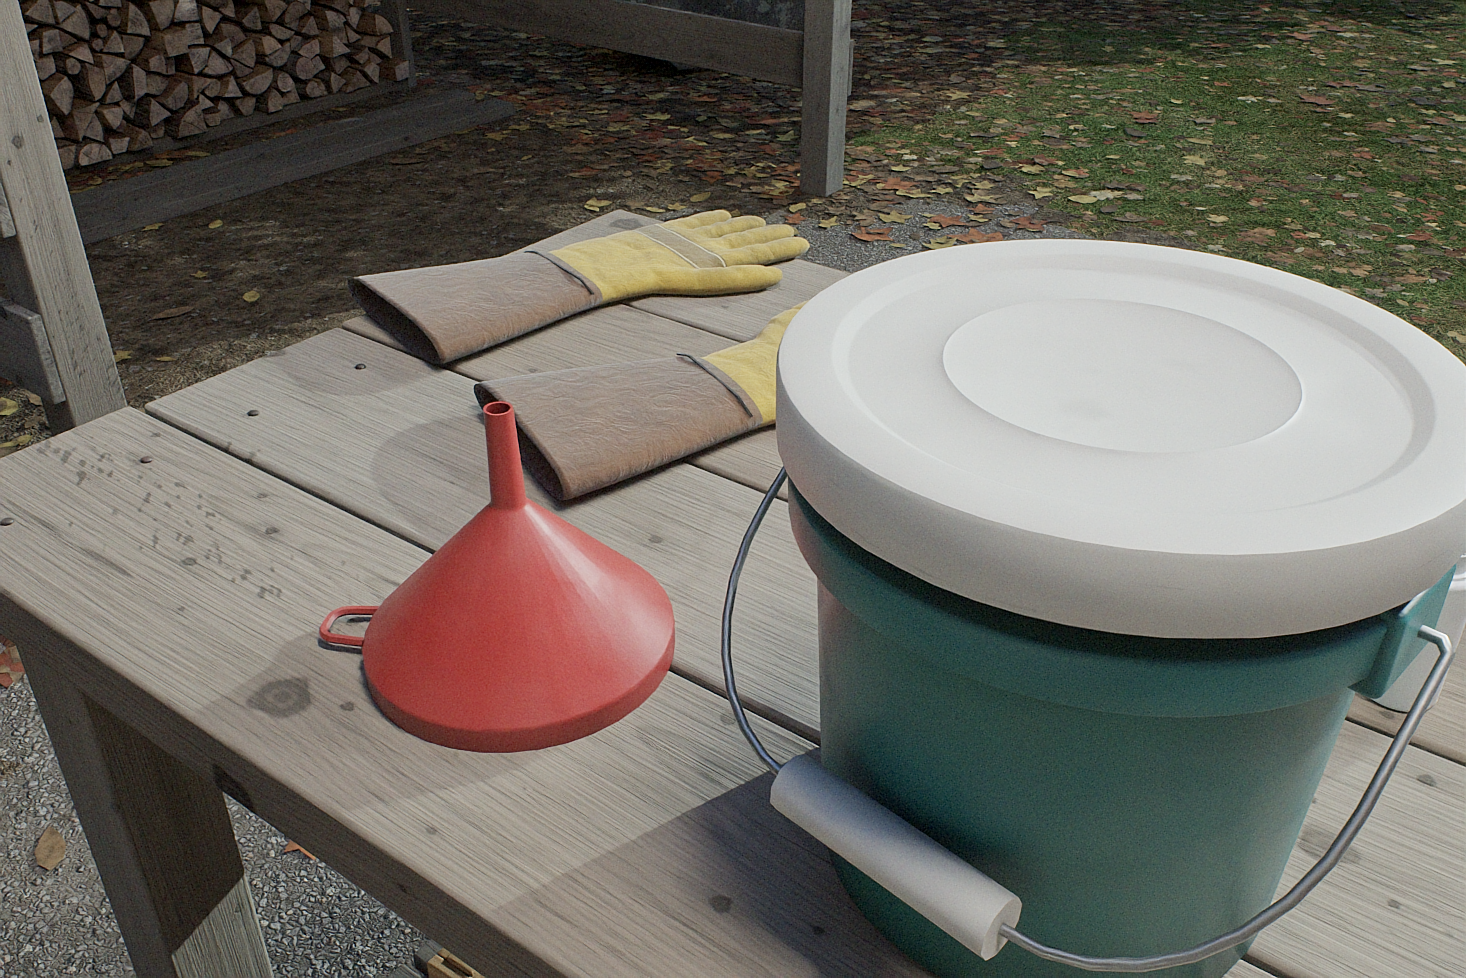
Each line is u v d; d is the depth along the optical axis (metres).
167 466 0.731
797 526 0.404
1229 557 0.311
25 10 3.359
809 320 0.423
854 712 0.420
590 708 0.540
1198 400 0.383
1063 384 0.392
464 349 0.835
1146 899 0.399
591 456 0.699
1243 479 0.345
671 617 0.593
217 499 0.702
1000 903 0.381
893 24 5.349
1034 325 0.428
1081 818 0.380
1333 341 0.418
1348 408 0.380
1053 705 0.359
